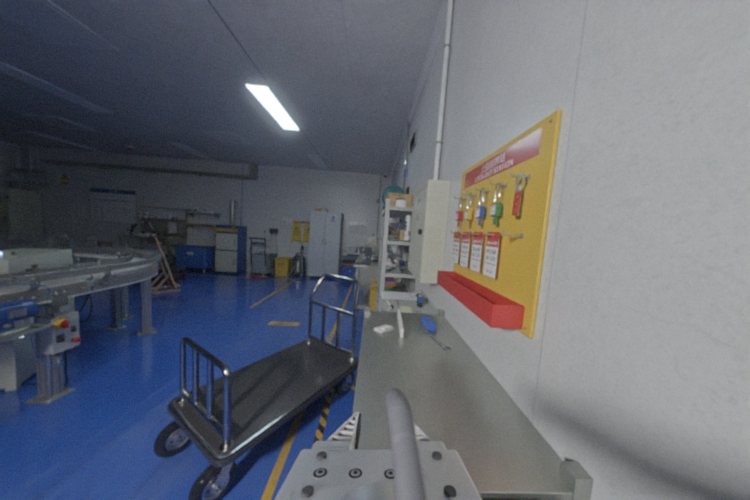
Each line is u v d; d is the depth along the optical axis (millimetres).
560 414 501
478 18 1095
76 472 1245
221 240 6049
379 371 749
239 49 2155
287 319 3449
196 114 3563
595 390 429
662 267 342
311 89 2706
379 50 2051
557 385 514
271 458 1391
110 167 6088
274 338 2850
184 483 1228
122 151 5988
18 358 1783
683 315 316
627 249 390
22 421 1518
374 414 572
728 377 273
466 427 552
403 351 886
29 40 2227
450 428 546
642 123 380
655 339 345
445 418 575
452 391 677
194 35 2027
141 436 1472
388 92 2660
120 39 2133
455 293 887
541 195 585
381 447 486
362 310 4058
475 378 747
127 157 6243
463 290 813
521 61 728
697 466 293
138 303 3669
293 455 1418
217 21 1868
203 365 2229
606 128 440
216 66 2416
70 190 6248
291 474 127
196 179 6373
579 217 486
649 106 372
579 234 483
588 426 438
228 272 6310
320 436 1558
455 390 682
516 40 763
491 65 931
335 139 4181
